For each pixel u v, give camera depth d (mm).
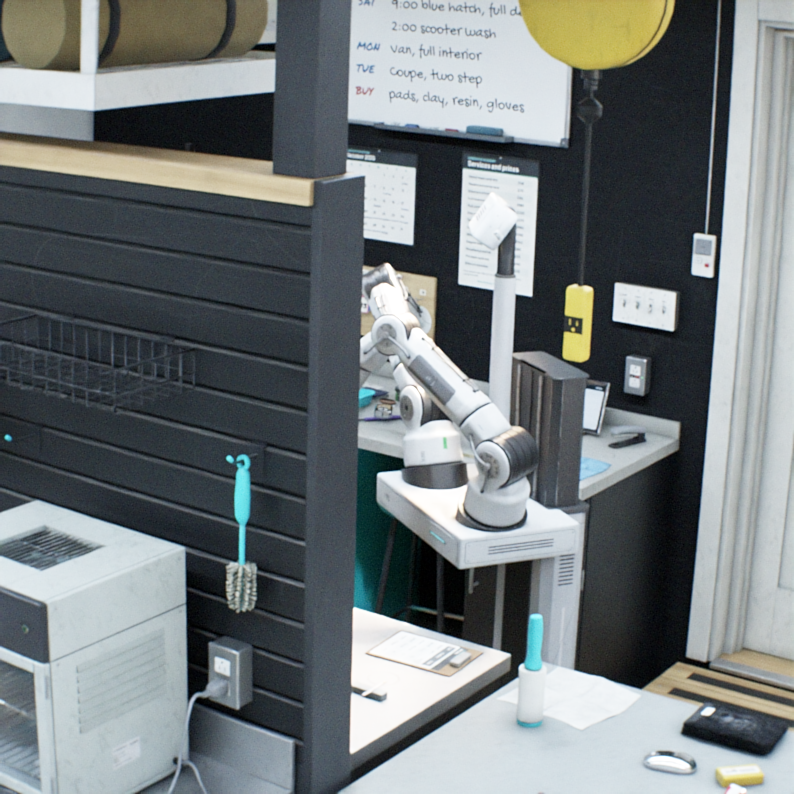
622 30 2496
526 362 4323
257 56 3184
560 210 5328
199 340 2920
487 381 5613
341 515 2913
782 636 5329
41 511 3076
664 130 5065
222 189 2808
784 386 5161
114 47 2790
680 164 5058
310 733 2957
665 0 2490
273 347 2827
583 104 2591
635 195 5166
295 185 2719
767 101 4908
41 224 3093
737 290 5011
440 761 3168
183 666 2983
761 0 4774
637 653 5299
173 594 2927
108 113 6357
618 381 5331
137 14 2798
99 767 2832
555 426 4117
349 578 2968
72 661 2732
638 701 3449
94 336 3068
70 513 3074
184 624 2966
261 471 2894
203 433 2959
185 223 2886
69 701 2741
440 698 3395
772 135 4951
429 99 5509
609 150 5186
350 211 2779
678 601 5360
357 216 2798
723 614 5323
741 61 4852
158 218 2920
